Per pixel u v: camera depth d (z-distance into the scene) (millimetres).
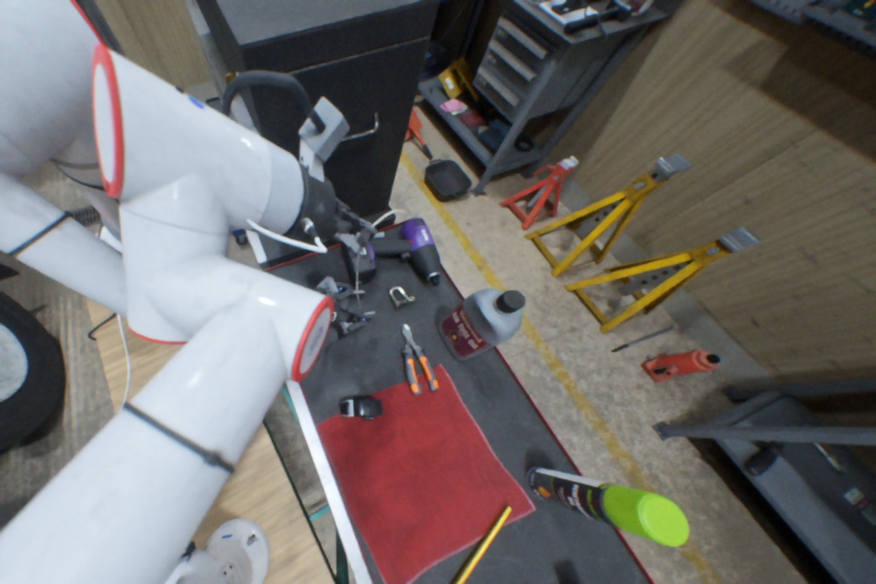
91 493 104
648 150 1517
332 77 450
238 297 179
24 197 255
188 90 2411
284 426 1501
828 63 1005
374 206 786
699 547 1275
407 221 694
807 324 1249
